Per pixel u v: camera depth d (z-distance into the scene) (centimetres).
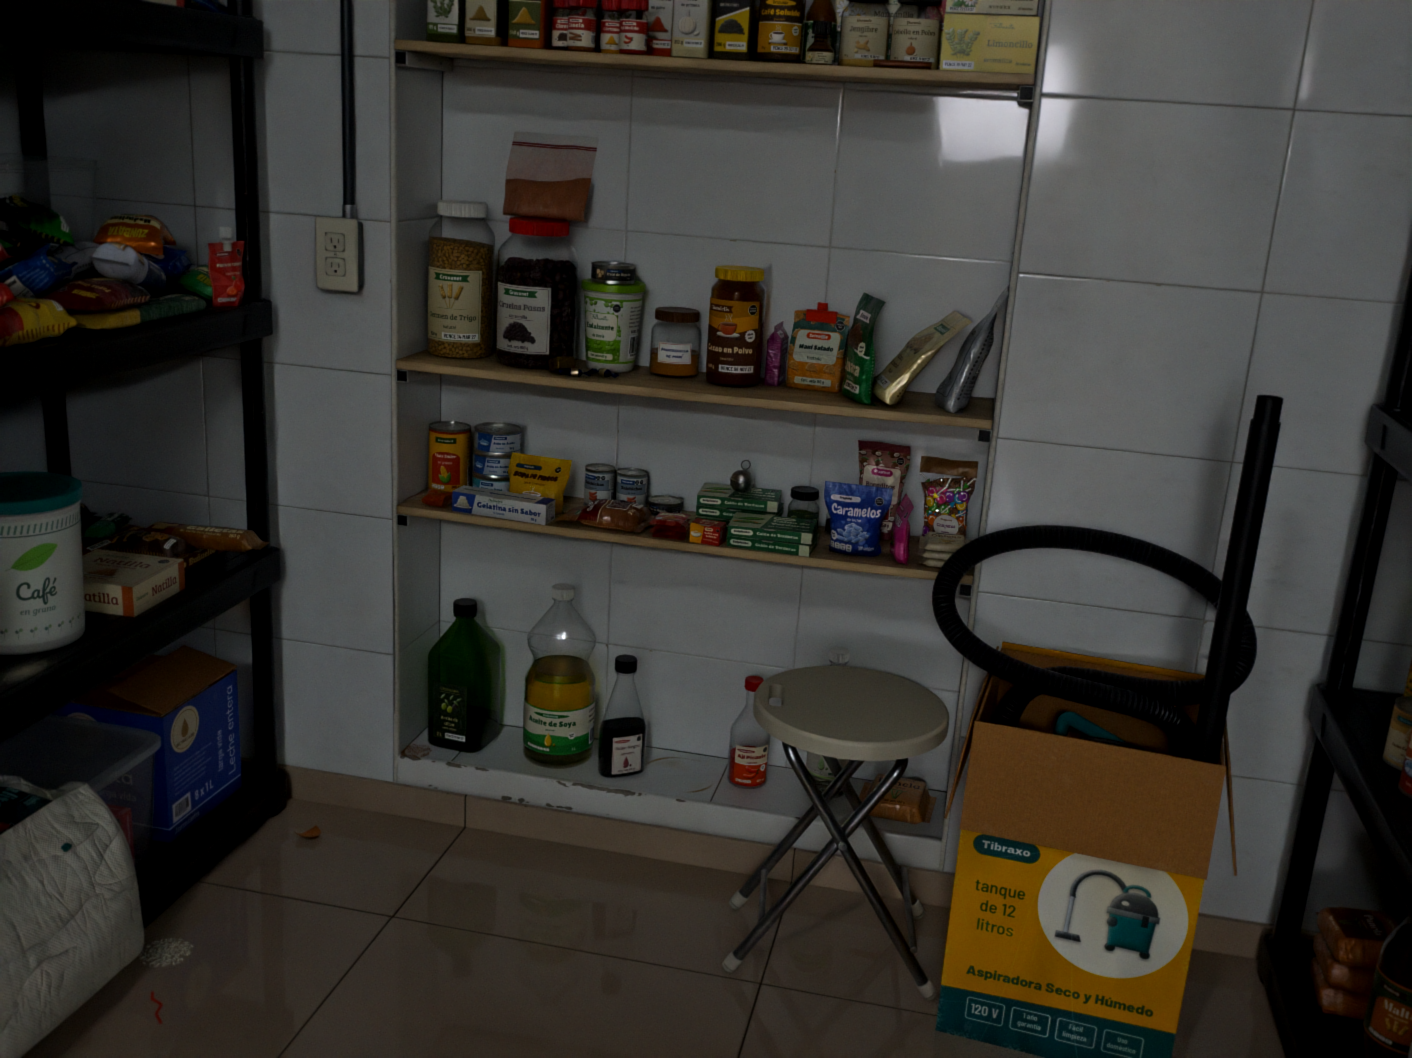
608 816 242.6
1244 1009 209.9
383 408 230.5
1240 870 220.6
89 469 246.0
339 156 220.2
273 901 221.8
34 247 188.3
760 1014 201.3
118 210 231.0
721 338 221.7
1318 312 195.6
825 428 234.8
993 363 225.9
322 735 250.8
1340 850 216.2
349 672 245.9
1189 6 188.5
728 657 250.1
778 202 226.1
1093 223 198.8
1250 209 193.8
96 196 231.1
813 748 194.2
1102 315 201.9
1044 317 203.8
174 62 221.7
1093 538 207.7
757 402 216.0
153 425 240.7
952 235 221.7
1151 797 179.5
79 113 227.7
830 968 213.5
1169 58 190.8
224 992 198.5
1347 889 217.7
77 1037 187.1
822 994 207.0
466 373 225.1
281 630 246.5
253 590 230.2
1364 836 214.8
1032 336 204.9
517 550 253.3
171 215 229.1
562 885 231.8
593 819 242.5
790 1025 199.3
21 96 220.6
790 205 225.8
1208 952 224.4
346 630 243.7
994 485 212.1
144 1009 193.7
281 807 249.6
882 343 228.8
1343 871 217.0
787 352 232.6
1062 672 204.2
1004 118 215.3
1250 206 193.7
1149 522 208.6
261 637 238.9
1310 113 188.9
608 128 228.8
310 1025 192.6
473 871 234.4
